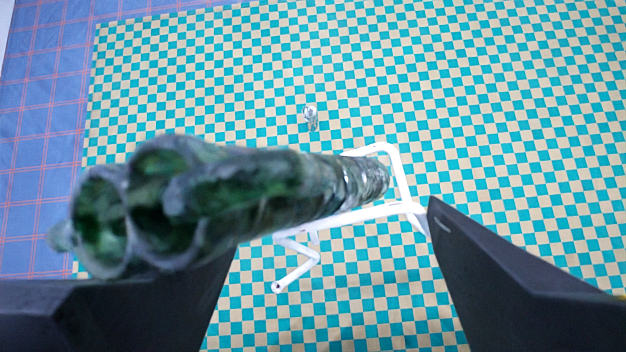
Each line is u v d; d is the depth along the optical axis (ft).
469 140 1.445
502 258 0.260
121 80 1.666
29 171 1.581
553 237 1.316
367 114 1.513
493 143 1.433
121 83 1.662
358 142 1.483
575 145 1.402
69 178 1.554
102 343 0.201
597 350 0.171
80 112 1.642
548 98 1.465
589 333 0.175
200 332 0.324
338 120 1.517
